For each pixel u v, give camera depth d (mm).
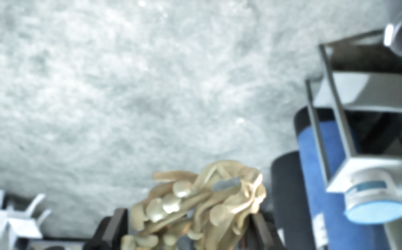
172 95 1926
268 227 200
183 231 204
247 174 211
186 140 2266
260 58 1693
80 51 1696
